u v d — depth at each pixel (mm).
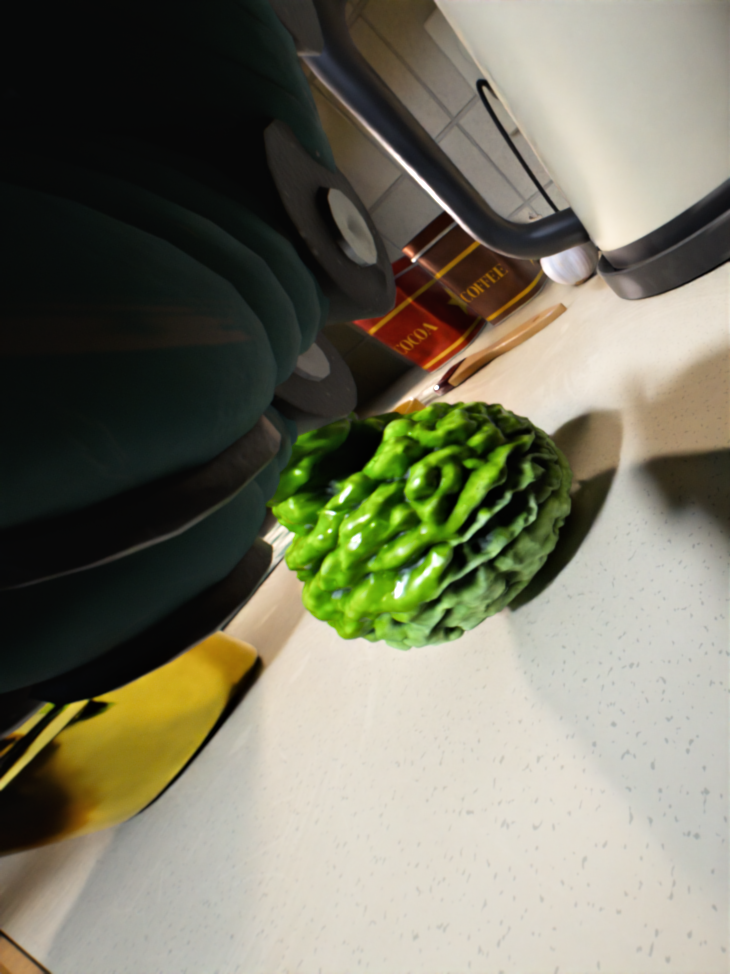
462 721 93
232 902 94
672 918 51
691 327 168
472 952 61
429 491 83
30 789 124
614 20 144
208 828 120
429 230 388
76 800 132
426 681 109
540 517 100
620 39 147
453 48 388
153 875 119
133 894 118
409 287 443
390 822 85
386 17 375
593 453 143
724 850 53
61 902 138
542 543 99
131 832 144
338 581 76
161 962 94
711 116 167
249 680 177
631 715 72
